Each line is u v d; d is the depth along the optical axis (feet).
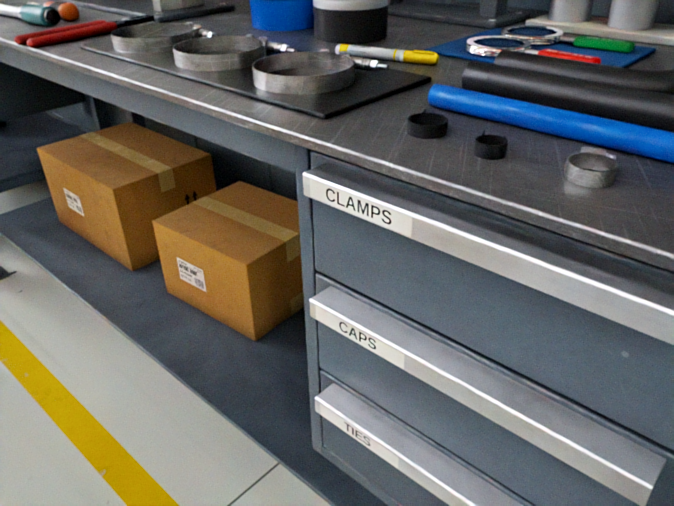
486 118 1.778
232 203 4.959
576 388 1.553
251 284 4.235
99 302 4.973
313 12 2.851
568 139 1.640
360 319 1.952
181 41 2.642
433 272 1.742
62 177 5.637
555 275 1.327
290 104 1.906
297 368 4.237
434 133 1.652
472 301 1.682
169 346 4.467
